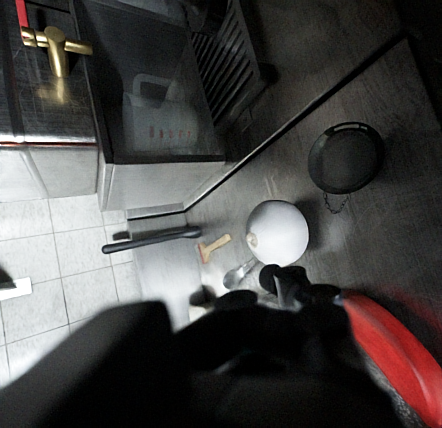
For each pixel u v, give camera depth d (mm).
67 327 509
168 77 594
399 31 203
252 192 402
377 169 228
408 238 219
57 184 440
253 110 368
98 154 382
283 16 296
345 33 238
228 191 464
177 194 579
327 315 69
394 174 221
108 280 567
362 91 233
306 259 325
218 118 421
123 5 420
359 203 252
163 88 626
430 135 195
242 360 92
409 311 228
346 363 53
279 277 132
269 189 365
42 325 490
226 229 493
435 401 189
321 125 275
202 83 441
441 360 212
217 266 553
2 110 305
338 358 55
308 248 319
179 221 657
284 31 298
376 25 215
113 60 509
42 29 352
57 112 336
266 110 345
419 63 194
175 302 602
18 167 354
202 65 450
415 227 213
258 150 379
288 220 277
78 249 551
